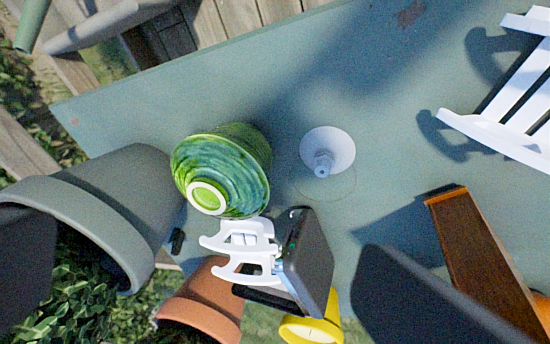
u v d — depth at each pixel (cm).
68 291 17.0
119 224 20.5
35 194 18.7
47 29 67.2
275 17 81.5
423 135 19.6
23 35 48.8
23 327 14.2
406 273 5.3
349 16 16.3
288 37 18.1
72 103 29.0
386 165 22.1
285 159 25.0
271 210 30.3
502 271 14.6
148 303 283.8
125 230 20.8
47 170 67.1
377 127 20.3
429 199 21.5
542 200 20.0
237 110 23.2
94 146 32.8
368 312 6.3
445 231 18.9
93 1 65.7
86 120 30.2
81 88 76.6
